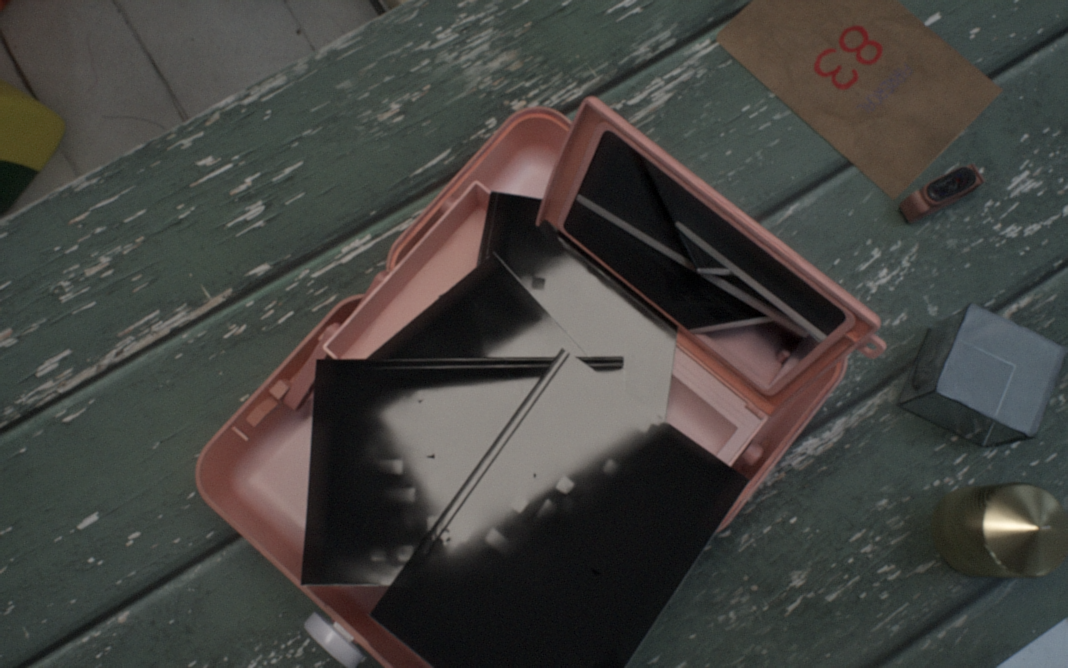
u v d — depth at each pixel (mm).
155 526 779
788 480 793
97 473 788
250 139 854
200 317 818
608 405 638
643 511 622
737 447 667
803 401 771
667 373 671
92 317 817
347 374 660
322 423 654
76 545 775
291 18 1661
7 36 1647
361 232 837
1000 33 886
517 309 673
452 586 619
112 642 759
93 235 833
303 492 784
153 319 817
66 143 1605
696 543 615
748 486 726
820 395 742
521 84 870
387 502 639
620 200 620
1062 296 831
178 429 797
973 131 864
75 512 781
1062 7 893
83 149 1603
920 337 821
